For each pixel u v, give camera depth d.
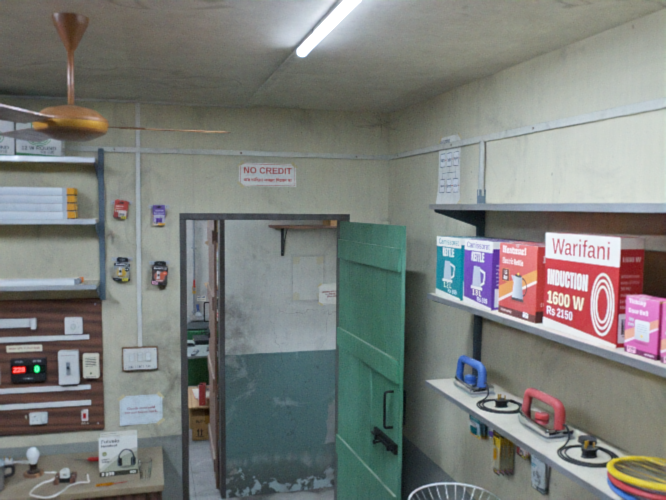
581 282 1.601
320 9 1.656
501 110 2.361
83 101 3.043
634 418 1.711
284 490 4.646
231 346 4.464
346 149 3.425
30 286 2.831
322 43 2.003
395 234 2.722
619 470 1.540
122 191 3.123
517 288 1.885
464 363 2.407
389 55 2.152
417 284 3.134
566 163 1.991
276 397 4.580
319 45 2.028
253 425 4.548
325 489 4.698
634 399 1.711
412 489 3.213
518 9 1.629
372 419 3.006
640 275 1.483
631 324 1.424
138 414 3.216
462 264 2.233
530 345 2.195
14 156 2.775
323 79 2.570
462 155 2.665
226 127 3.241
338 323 3.562
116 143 3.099
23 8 1.641
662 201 1.610
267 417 4.572
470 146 2.597
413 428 3.196
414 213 3.161
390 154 3.469
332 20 1.651
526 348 2.218
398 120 3.351
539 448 1.757
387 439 2.791
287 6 1.633
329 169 3.407
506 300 1.947
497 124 2.390
